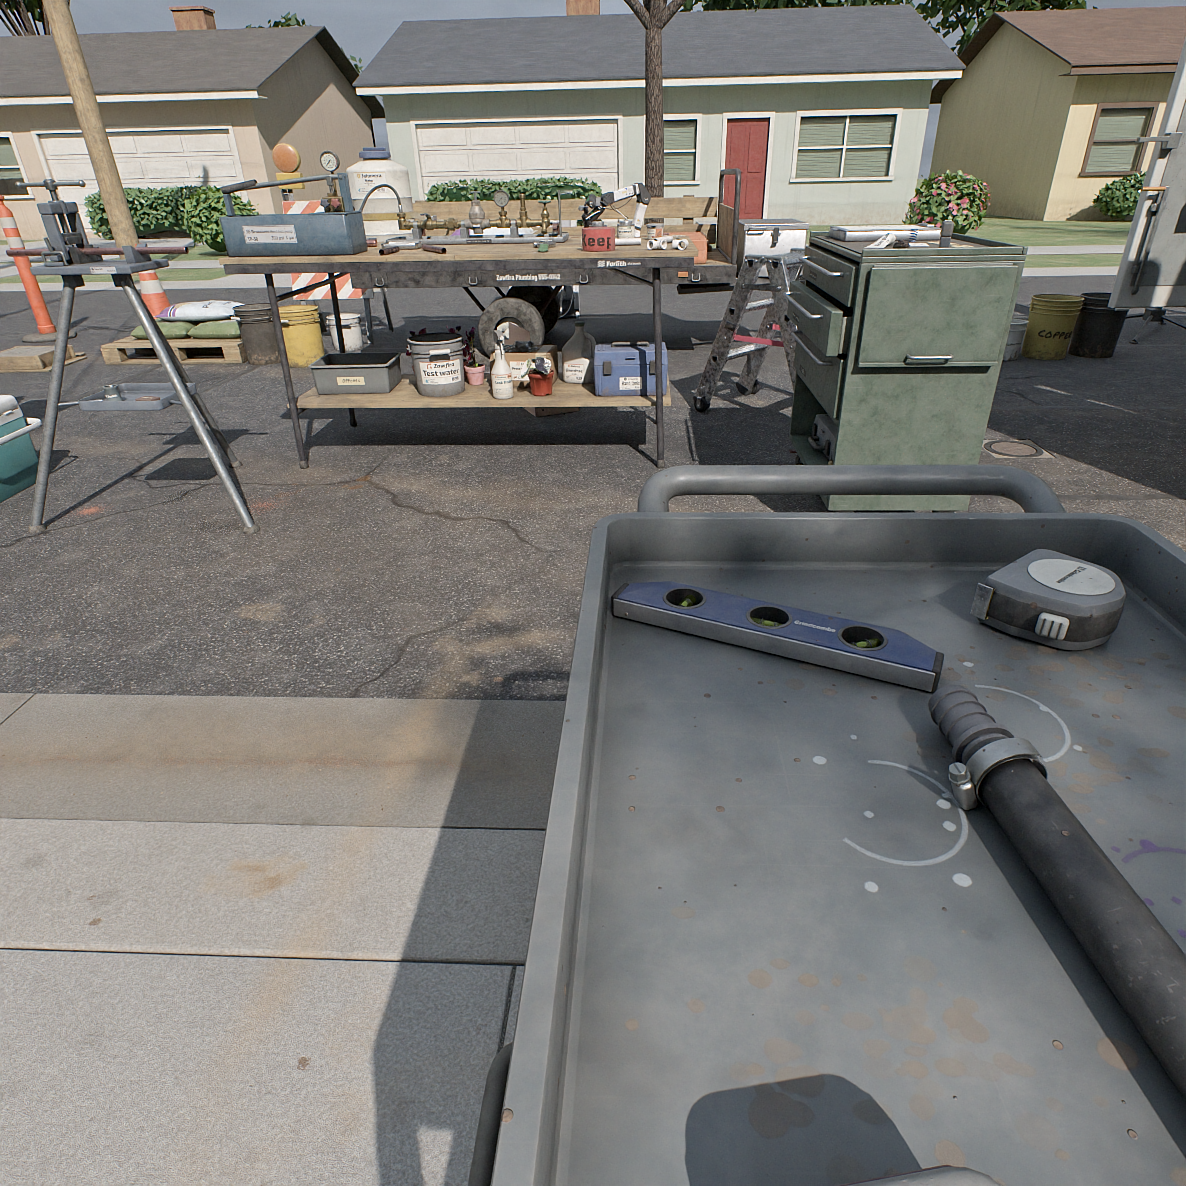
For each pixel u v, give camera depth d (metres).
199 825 1.479
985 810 0.392
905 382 2.255
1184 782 0.407
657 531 0.628
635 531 0.629
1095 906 0.308
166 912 1.291
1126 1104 0.268
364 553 2.551
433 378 3.259
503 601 2.243
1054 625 0.504
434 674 1.919
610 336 5.902
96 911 1.296
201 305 5.490
